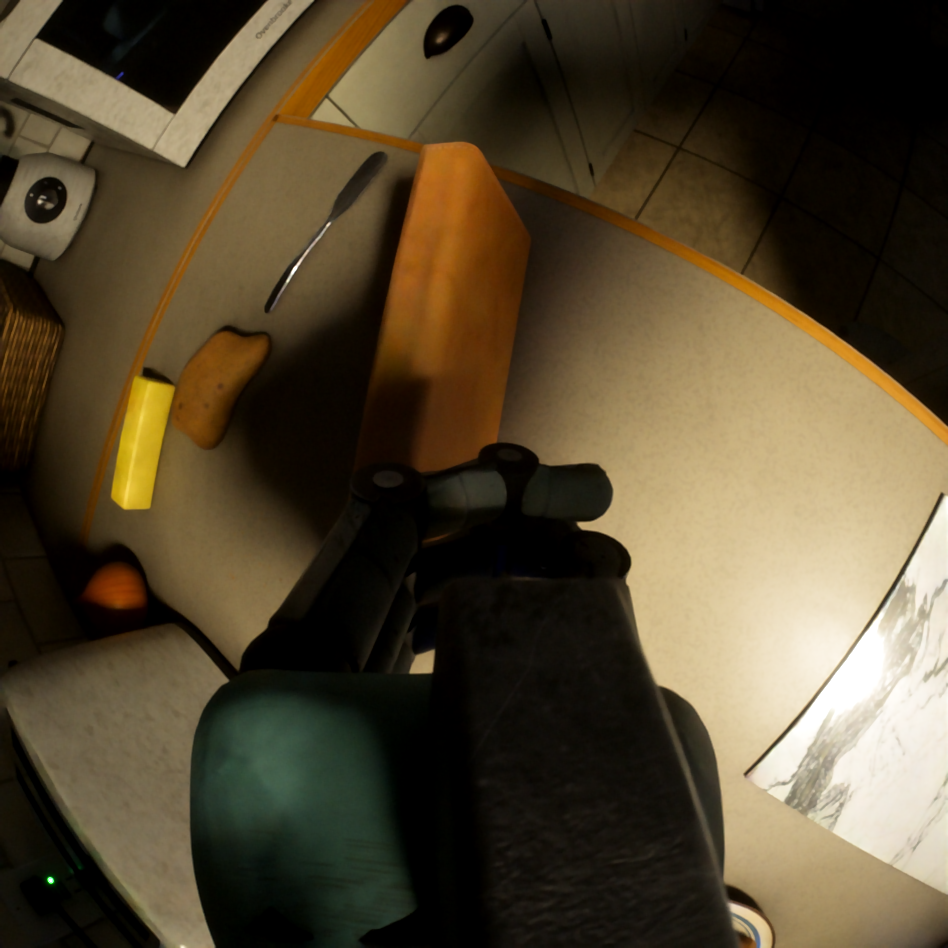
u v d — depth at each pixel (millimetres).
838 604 207
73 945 151
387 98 474
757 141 980
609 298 258
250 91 391
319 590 68
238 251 369
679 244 242
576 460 263
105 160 528
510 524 119
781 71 924
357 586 70
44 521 518
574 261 266
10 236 440
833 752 196
